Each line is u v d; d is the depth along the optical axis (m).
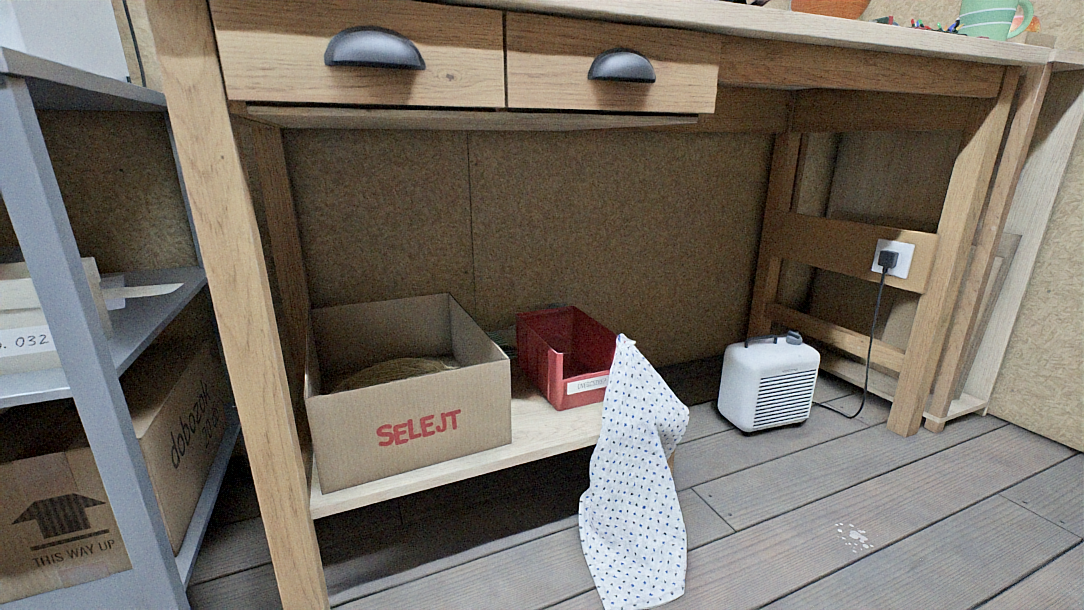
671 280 1.490
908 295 1.389
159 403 0.689
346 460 0.689
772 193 1.494
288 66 0.477
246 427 0.571
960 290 1.273
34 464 0.572
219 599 0.784
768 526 0.932
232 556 0.865
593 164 1.271
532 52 0.566
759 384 1.154
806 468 1.099
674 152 1.359
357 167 1.049
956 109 1.034
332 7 0.478
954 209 1.053
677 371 1.566
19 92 0.422
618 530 0.860
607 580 0.813
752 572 0.832
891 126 1.159
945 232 1.074
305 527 0.638
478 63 0.546
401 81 0.521
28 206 0.436
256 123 0.726
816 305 1.653
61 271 0.459
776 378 1.162
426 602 0.779
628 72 0.592
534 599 0.784
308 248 1.058
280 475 0.604
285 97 0.484
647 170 1.341
